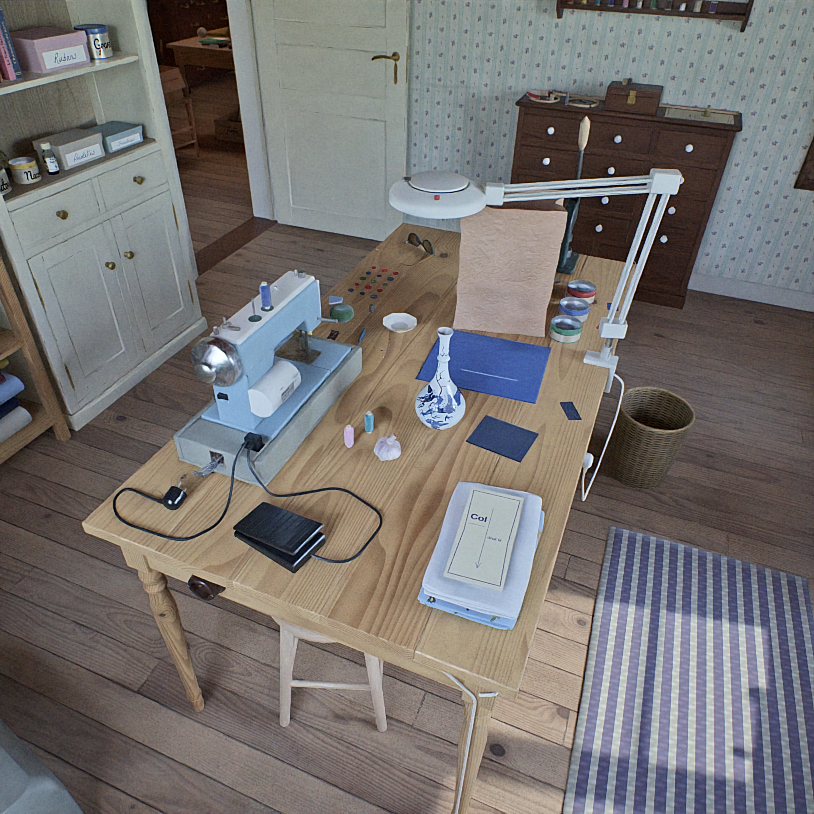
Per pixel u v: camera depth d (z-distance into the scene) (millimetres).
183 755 1624
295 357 1542
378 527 1224
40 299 2291
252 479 1297
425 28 3429
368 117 3648
